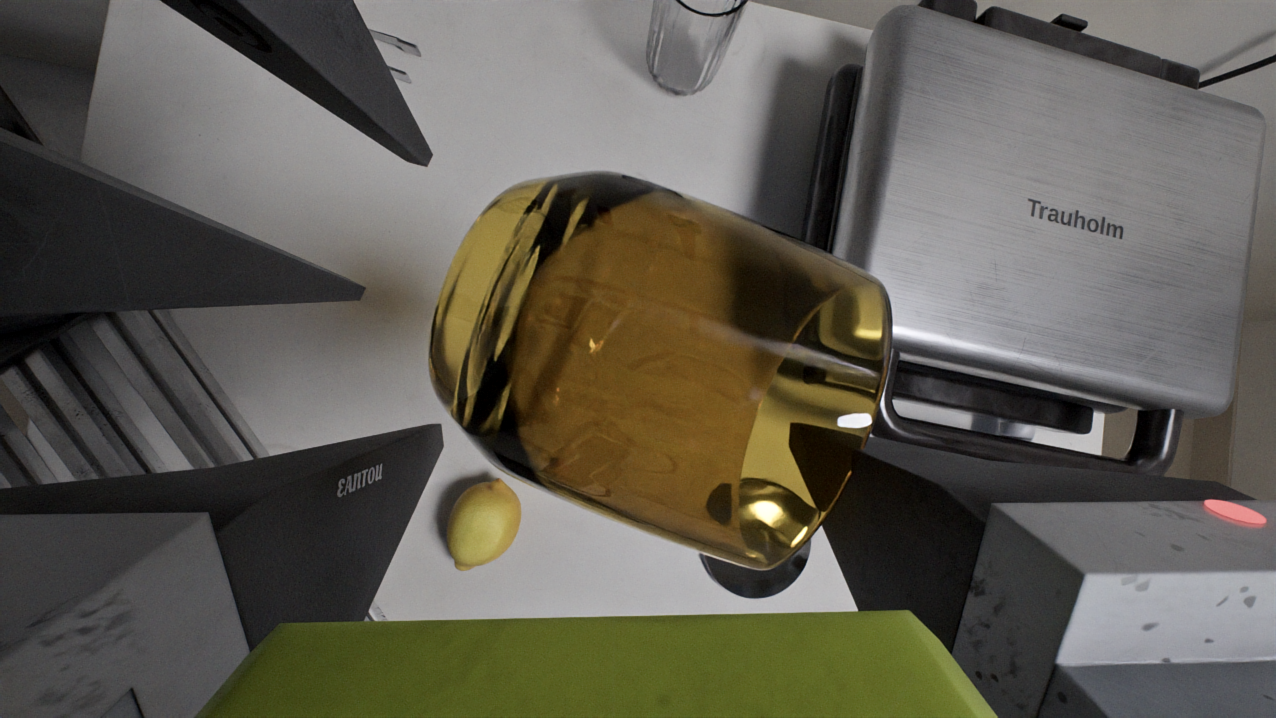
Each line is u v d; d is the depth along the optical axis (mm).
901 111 309
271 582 57
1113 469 333
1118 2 413
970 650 55
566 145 401
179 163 365
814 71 430
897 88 311
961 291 311
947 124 313
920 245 308
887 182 307
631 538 398
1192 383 330
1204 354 331
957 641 57
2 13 645
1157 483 61
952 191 312
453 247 387
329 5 57
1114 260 325
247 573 54
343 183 379
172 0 58
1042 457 326
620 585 395
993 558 52
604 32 408
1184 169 334
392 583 374
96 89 359
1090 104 326
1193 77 364
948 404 387
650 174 409
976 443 321
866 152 314
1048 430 424
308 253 374
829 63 432
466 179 390
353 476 75
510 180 394
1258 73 467
